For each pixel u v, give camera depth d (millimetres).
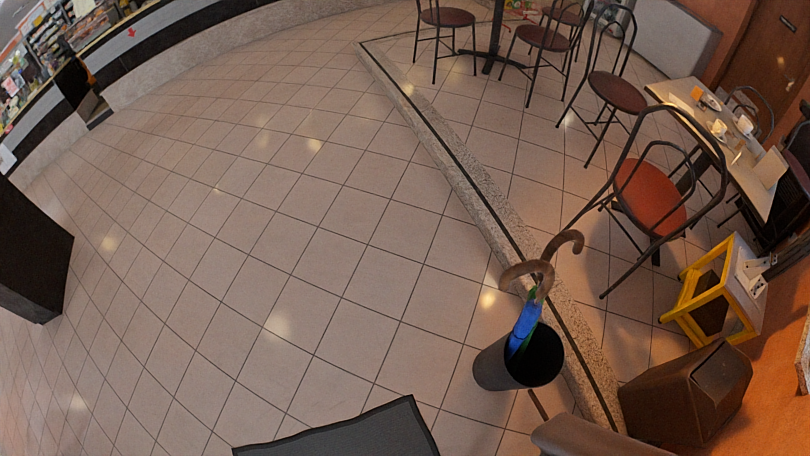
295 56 2703
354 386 1179
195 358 1244
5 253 870
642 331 1038
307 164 1849
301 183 1770
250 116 2201
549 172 1530
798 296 468
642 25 2151
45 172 2497
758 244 1130
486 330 1268
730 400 422
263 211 1683
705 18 1578
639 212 840
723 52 1580
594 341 1055
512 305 1316
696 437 446
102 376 1145
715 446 412
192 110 2406
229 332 1317
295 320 1343
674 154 1593
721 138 647
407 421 1086
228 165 1920
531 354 996
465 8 3237
